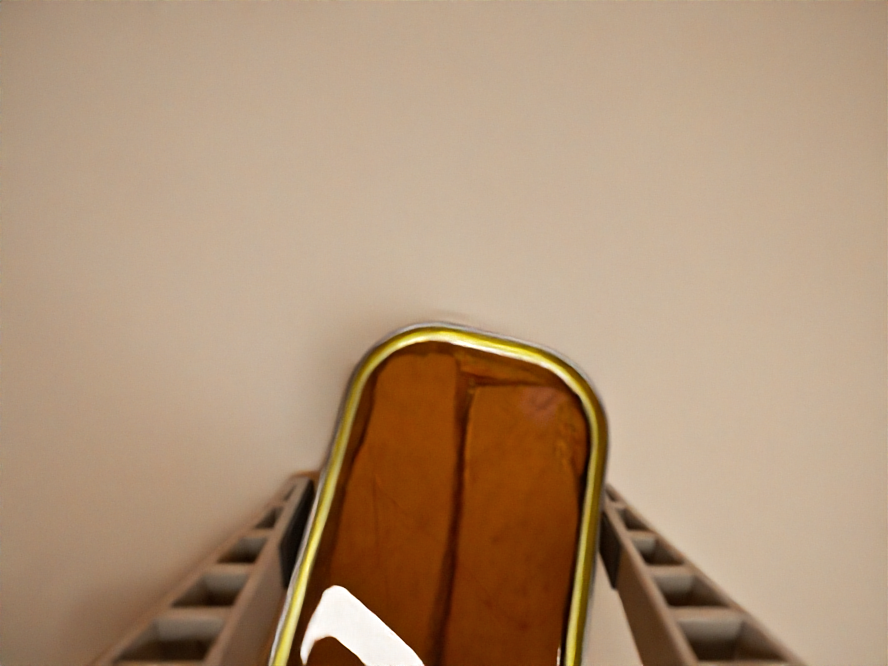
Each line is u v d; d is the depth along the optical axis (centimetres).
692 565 10.4
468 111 18.9
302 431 14.9
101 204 16.4
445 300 16.6
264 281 16.1
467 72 19.5
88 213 16.2
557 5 21.0
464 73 19.4
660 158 19.2
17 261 15.5
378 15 19.9
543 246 17.6
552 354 13.4
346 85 18.7
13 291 15.2
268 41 18.9
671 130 19.6
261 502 14.2
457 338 13.6
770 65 21.2
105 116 17.3
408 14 20.0
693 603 10.3
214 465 14.4
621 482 15.4
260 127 17.8
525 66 19.8
